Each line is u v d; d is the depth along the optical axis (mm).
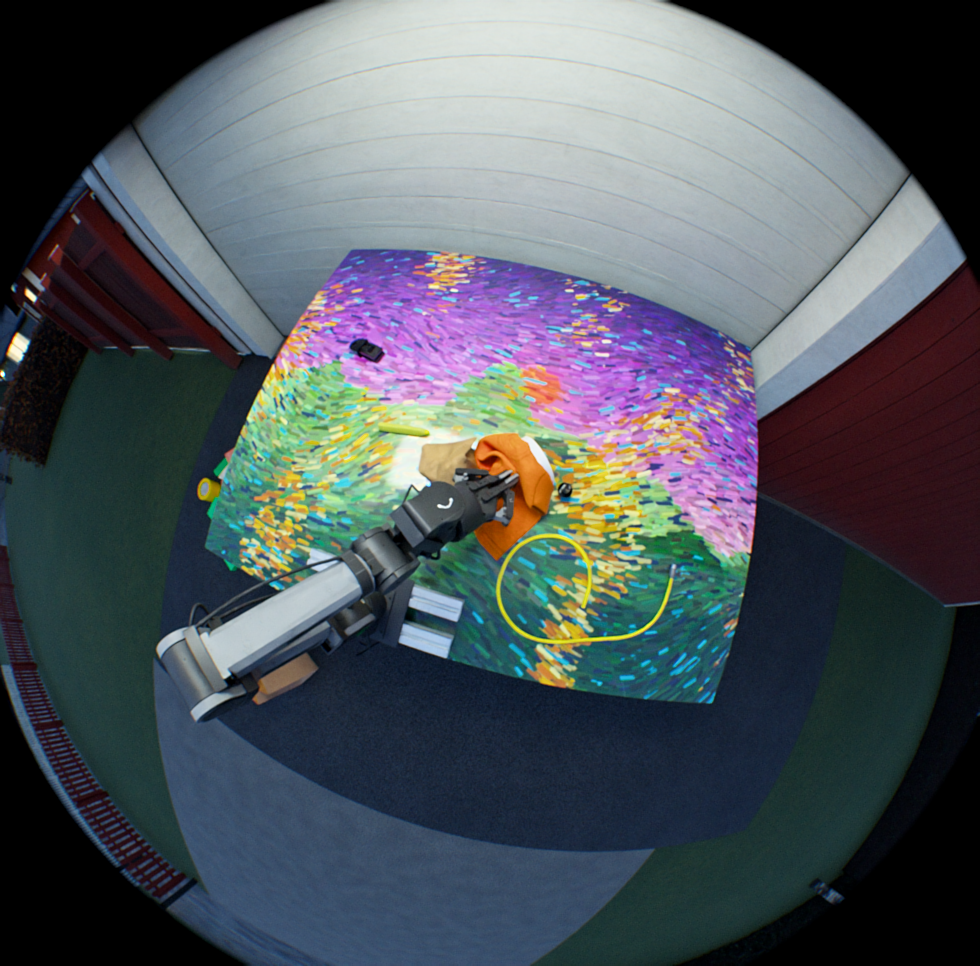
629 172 492
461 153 548
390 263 832
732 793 1220
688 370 762
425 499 398
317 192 688
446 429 722
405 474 702
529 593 658
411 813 1255
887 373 432
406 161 583
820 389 691
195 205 587
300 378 752
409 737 1363
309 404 737
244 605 306
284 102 268
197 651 202
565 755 1347
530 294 800
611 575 664
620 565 668
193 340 1621
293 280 1202
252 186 594
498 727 1382
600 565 668
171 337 1597
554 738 1368
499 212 748
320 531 678
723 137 270
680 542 677
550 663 630
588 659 631
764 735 1305
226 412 1695
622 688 617
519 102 360
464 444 658
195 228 714
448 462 643
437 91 337
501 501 631
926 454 486
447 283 809
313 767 1294
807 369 642
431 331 774
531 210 715
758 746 1291
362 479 700
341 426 724
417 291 803
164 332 1460
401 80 290
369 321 784
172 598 1454
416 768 1325
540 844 1208
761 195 364
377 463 707
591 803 1274
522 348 763
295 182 624
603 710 1396
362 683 1416
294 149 476
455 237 883
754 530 1566
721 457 716
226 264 1045
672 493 698
